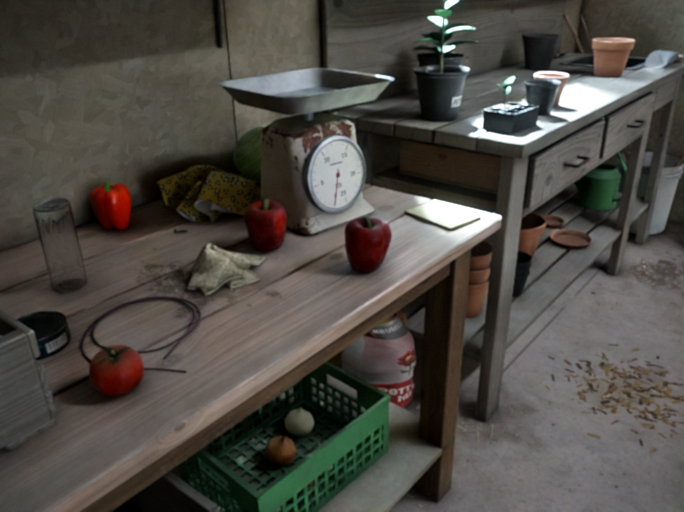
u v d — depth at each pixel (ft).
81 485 2.018
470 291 6.191
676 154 10.139
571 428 5.878
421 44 6.711
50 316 2.859
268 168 4.039
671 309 7.878
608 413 6.062
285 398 5.185
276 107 3.555
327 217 4.005
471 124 5.264
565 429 5.867
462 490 5.207
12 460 2.128
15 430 2.164
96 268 3.544
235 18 4.776
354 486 4.477
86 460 2.124
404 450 4.806
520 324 6.282
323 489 4.254
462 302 4.350
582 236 8.219
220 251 3.397
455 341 4.440
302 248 3.745
